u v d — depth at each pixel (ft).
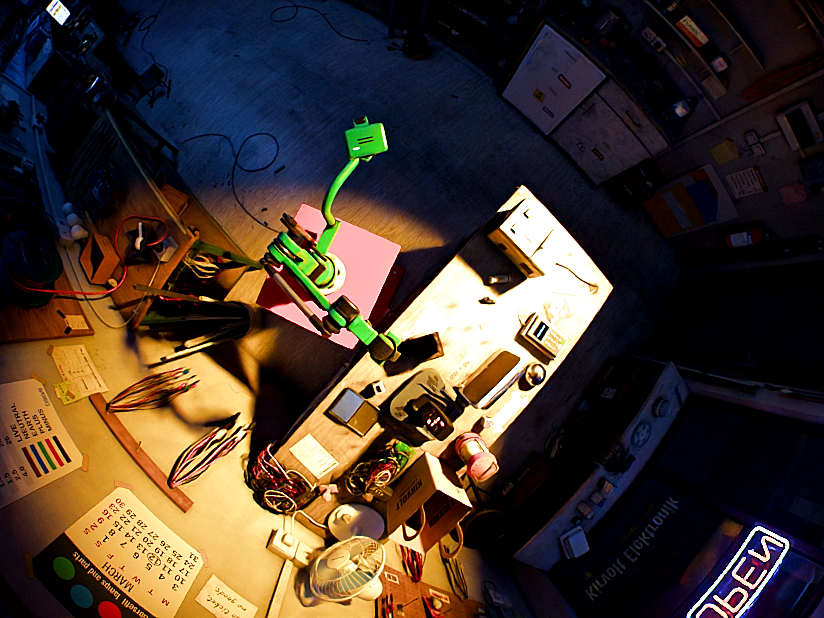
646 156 4.815
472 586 3.750
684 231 6.642
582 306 3.419
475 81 6.563
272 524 2.525
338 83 6.038
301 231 2.204
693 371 4.866
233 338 4.636
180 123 5.367
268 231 5.801
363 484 2.808
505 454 6.506
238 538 1.994
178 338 3.833
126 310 2.836
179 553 1.328
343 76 6.056
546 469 5.791
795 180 2.780
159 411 2.447
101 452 1.373
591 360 6.881
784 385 2.751
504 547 5.266
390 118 6.222
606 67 3.865
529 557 4.456
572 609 3.316
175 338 3.756
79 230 2.325
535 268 2.933
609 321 6.982
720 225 5.525
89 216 2.631
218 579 1.394
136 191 2.856
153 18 4.823
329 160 6.010
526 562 4.447
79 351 1.767
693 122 4.276
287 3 5.763
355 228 3.337
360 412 3.003
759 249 4.585
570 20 3.536
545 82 5.246
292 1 5.787
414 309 3.115
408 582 2.980
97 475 1.180
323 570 1.971
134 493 1.413
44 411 0.989
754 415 3.240
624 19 3.262
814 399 1.931
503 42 5.900
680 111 3.589
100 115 2.729
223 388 3.983
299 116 5.899
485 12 4.891
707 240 6.251
